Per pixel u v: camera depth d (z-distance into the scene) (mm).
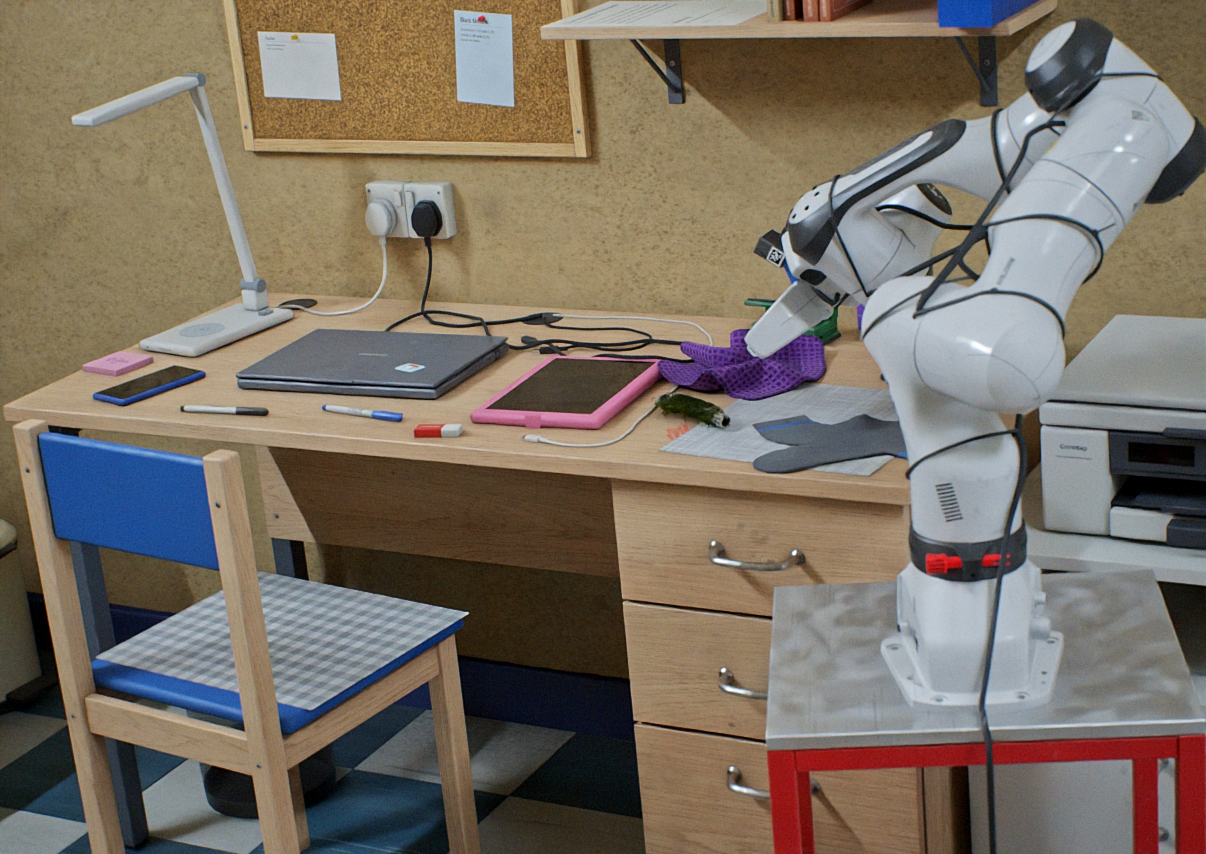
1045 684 2238
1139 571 2503
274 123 3667
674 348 3258
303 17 3571
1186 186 2340
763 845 2941
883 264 2612
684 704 2924
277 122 3663
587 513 3467
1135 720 2167
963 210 3174
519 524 3535
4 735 3995
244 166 3740
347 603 3246
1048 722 2179
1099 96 2280
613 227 3449
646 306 3469
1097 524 2770
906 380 2257
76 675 3060
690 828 2988
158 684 3039
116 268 3946
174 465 2810
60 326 4055
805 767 2214
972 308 2172
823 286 2739
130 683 3054
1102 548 2749
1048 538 2795
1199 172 2337
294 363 3274
